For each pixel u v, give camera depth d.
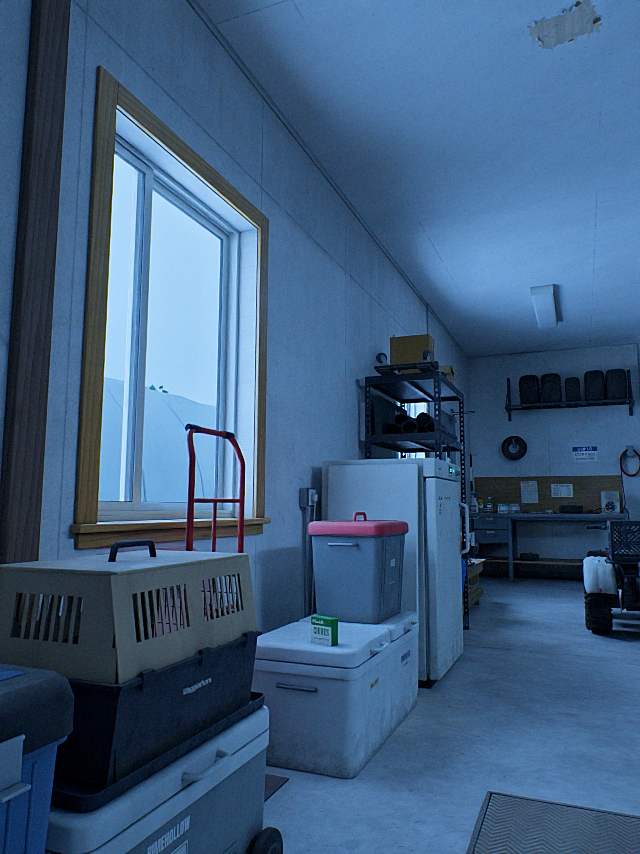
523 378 8.257
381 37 2.872
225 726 1.450
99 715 1.142
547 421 8.499
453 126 3.542
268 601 3.056
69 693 0.968
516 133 3.606
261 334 3.072
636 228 4.829
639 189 4.236
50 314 1.811
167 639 1.278
